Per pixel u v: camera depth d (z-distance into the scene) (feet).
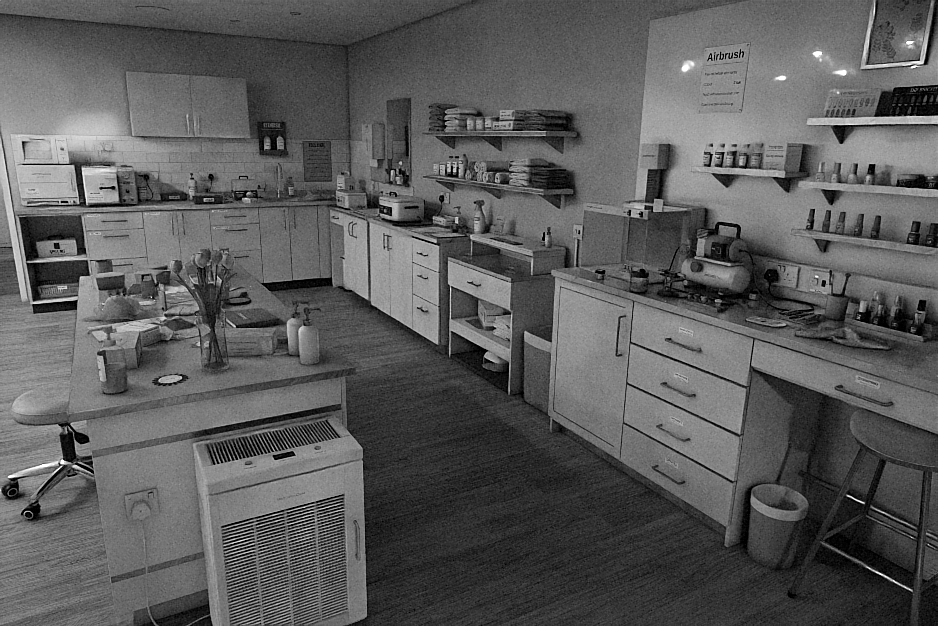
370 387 13.189
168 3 15.792
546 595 7.228
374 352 15.360
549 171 12.185
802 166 8.357
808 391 8.233
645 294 8.863
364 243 18.795
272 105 21.602
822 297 8.322
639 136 10.887
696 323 8.097
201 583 6.800
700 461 8.298
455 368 14.384
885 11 7.270
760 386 7.677
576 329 10.232
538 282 12.616
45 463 9.909
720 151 9.426
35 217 18.970
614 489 9.473
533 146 13.549
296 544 6.093
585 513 8.844
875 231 7.460
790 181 8.525
